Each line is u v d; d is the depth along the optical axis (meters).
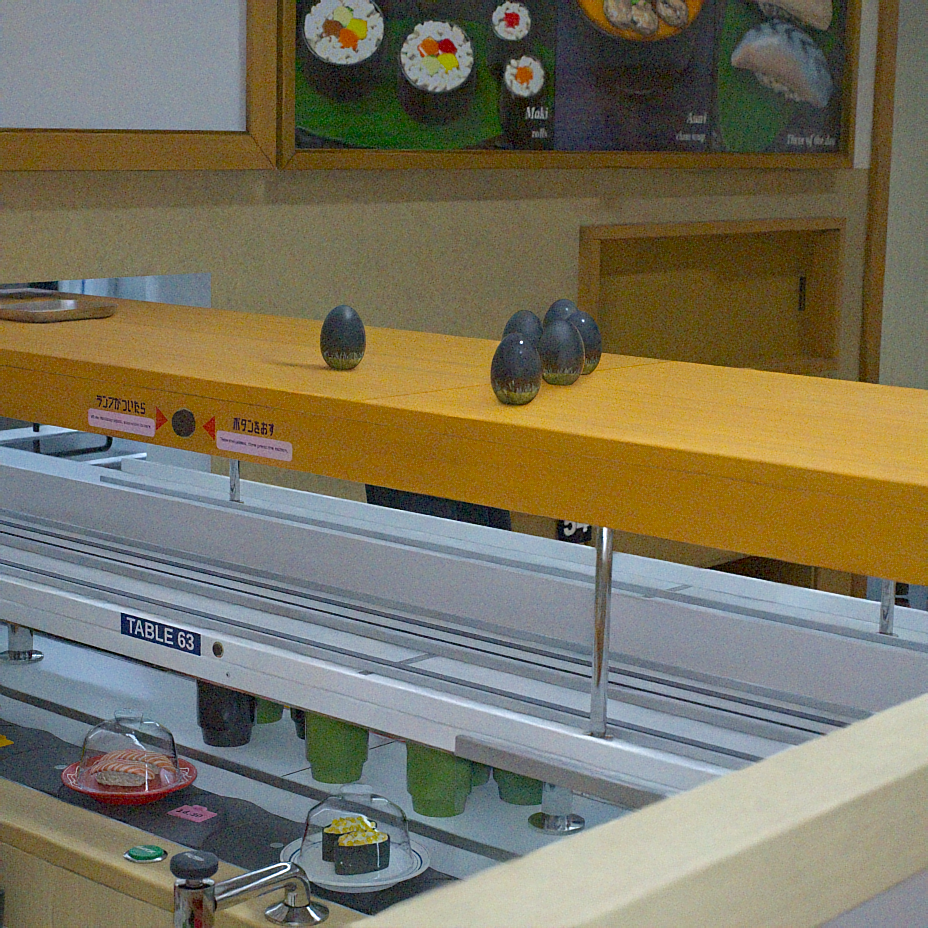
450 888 0.805
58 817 2.095
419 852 2.015
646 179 3.788
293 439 1.885
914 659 1.754
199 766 2.275
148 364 2.059
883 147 4.392
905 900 1.040
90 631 2.042
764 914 0.880
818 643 1.817
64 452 3.513
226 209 3.008
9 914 2.090
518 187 3.510
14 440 3.387
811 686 1.828
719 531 1.577
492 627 2.043
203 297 3.018
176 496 2.734
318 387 1.911
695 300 3.982
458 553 2.402
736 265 4.110
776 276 4.229
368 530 2.498
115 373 2.048
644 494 1.621
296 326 2.470
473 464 1.740
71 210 2.793
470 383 1.965
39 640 2.733
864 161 4.378
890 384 5.702
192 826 2.121
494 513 2.633
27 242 2.744
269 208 3.073
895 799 0.959
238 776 2.232
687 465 1.590
